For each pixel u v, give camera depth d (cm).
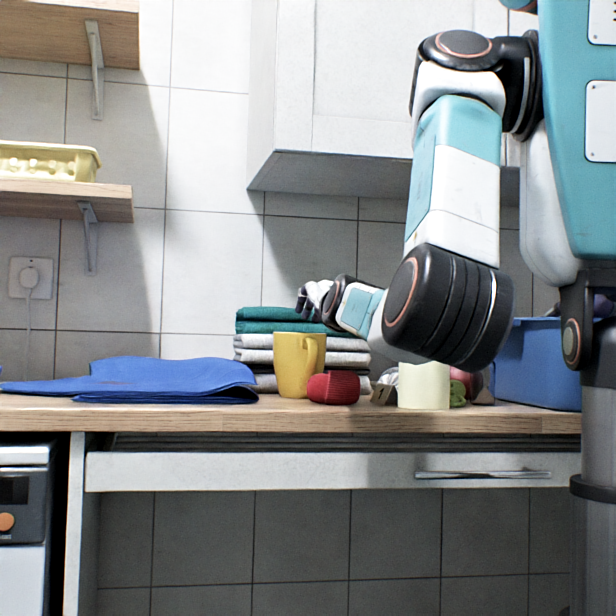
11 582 100.4
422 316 67.6
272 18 135.9
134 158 160.9
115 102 160.6
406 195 166.5
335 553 165.5
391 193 164.7
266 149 137.0
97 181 159.3
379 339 78.3
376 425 111.3
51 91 158.2
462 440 153.9
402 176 147.2
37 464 101.6
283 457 109.7
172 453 106.8
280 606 162.8
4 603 100.1
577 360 88.7
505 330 68.7
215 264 163.2
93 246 158.0
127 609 156.8
